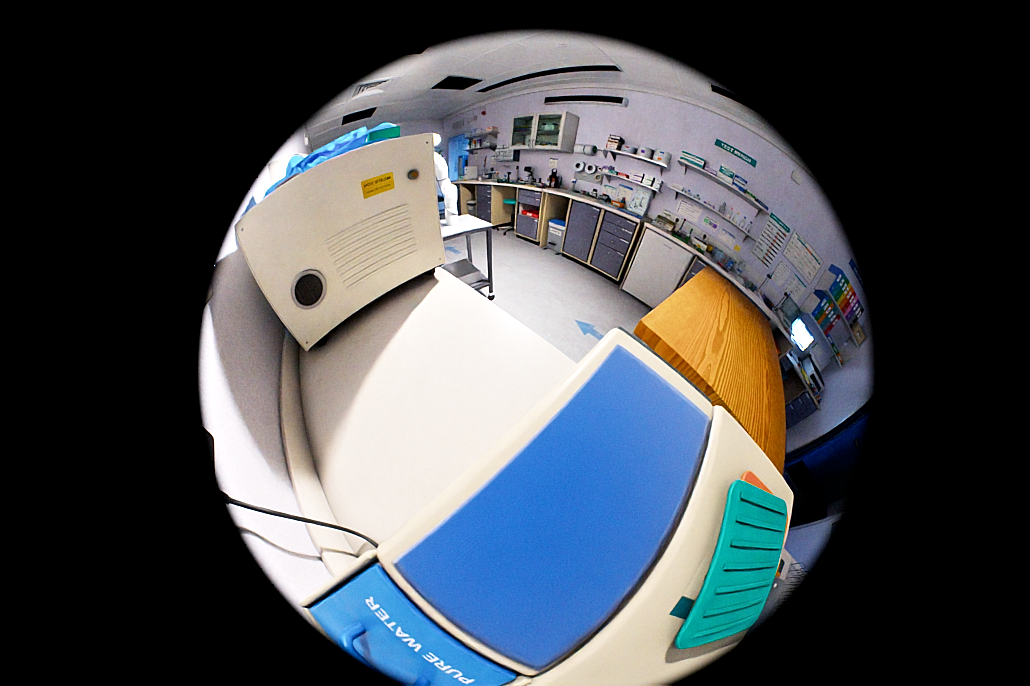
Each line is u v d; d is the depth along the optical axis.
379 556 0.064
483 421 0.298
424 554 0.072
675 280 1.637
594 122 1.218
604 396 0.143
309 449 0.200
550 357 0.381
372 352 0.342
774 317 1.006
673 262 1.569
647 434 0.128
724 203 0.988
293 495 0.107
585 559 0.081
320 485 0.175
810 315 0.737
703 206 1.263
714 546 0.077
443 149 2.623
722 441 0.130
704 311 0.428
